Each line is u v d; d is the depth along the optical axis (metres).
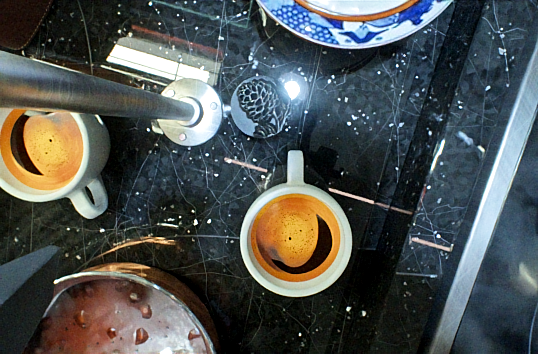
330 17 0.185
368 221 0.280
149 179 0.283
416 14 0.186
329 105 0.272
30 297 0.051
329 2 0.184
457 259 0.241
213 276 0.289
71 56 0.275
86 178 0.233
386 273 0.250
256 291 0.289
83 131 0.223
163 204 0.284
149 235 0.287
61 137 0.237
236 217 0.283
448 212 0.231
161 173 0.282
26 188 0.235
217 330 0.294
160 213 0.285
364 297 0.279
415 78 0.268
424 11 0.187
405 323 0.239
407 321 0.239
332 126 0.274
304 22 0.189
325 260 0.240
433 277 0.235
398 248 0.242
